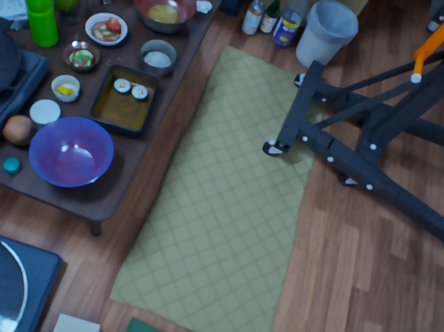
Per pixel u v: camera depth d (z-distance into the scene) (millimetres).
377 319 1378
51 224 1261
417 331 1392
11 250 1130
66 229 1265
